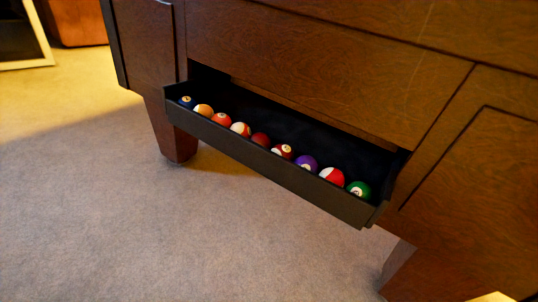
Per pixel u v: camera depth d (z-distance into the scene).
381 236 0.962
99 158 1.032
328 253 0.858
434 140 0.395
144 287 0.670
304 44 0.437
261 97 0.768
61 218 0.787
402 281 0.647
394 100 0.399
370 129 0.444
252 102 0.738
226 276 0.732
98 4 1.920
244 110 0.699
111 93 1.489
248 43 0.498
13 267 0.653
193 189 0.986
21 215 0.772
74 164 0.980
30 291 0.617
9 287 0.616
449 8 0.302
